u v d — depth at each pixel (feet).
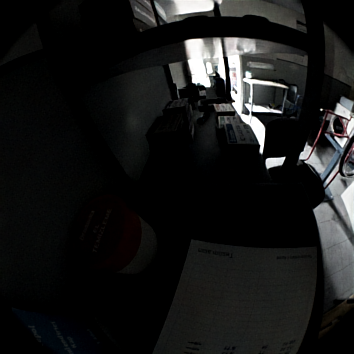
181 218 0.659
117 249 0.334
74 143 0.655
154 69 1.787
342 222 1.909
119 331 0.277
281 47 0.255
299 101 4.413
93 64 0.379
